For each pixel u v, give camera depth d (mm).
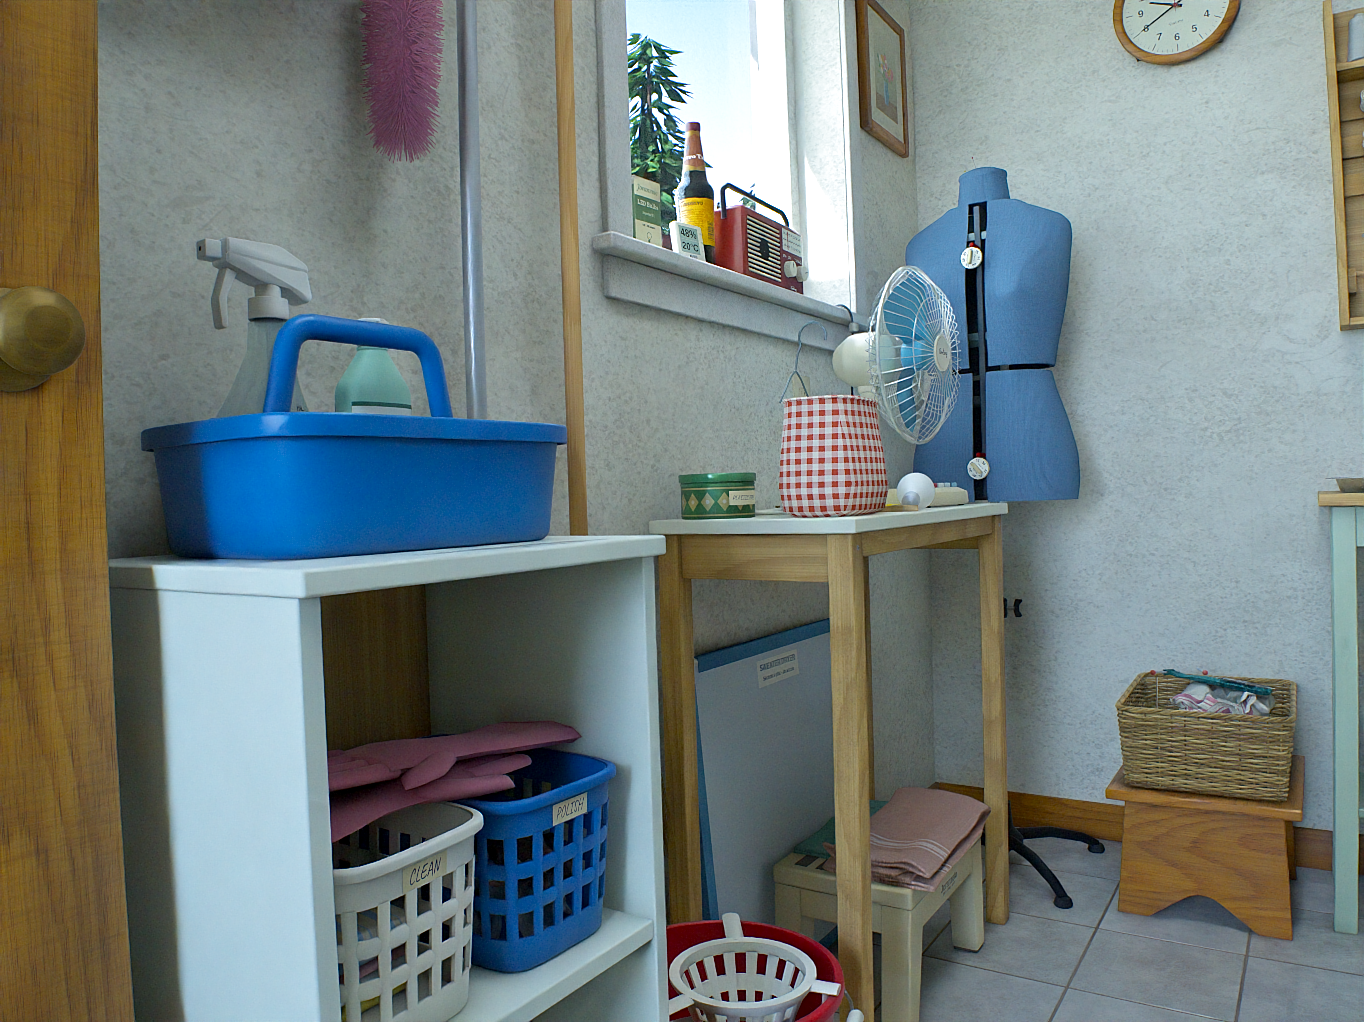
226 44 902
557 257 1297
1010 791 2364
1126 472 2206
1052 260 1987
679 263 1469
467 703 1039
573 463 1232
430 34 991
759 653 1671
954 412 2077
